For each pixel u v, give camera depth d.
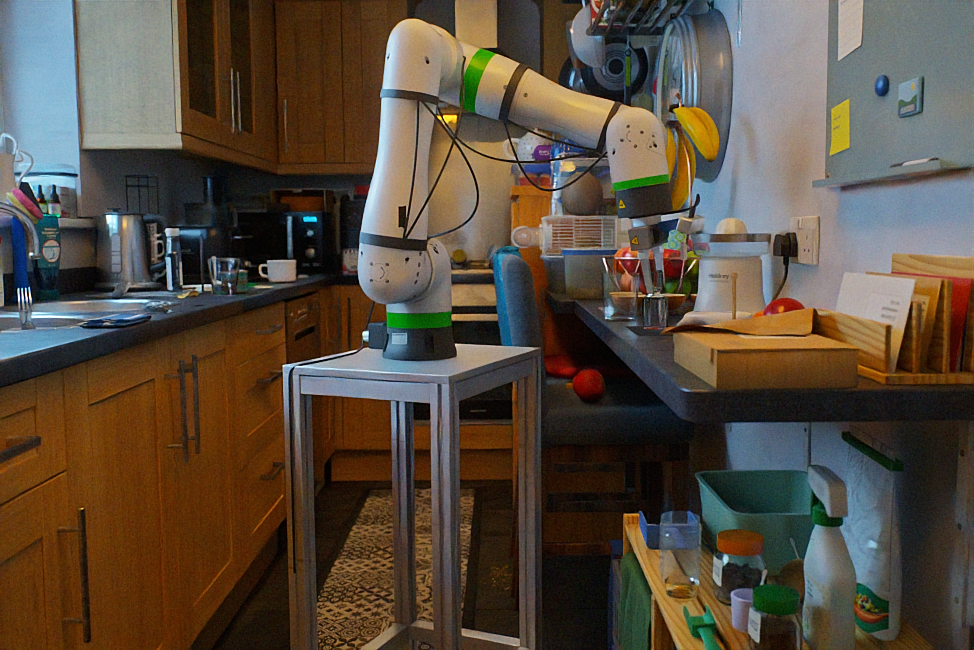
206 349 2.266
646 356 1.341
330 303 3.978
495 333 4.485
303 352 3.375
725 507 1.424
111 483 1.713
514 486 3.247
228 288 2.635
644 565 1.462
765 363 1.055
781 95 1.829
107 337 1.641
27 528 1.396
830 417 1.052
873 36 1.364
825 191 1.590
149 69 2.928
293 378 1.834
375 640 2.173
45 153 2.934
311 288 3.463
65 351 1.481
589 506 2.670
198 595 2.204
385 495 3.889
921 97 1.207
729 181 2.240
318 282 3.601
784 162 1.814
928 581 1.222
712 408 1.051
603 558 3.119
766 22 1.926
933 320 1.077
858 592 1.216
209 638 2.433
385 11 4.178
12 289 2.489
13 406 1.359
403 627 2.243
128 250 2.889
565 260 2.722
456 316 3.964
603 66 2.940
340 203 4.560
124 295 2.636
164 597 1.970
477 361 1.876
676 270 2.139
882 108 1.335
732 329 1.200
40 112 2.923
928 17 1.191
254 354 2.716
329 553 3.184
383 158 1.715
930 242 1.208
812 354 1.055
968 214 1.111
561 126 1.831
